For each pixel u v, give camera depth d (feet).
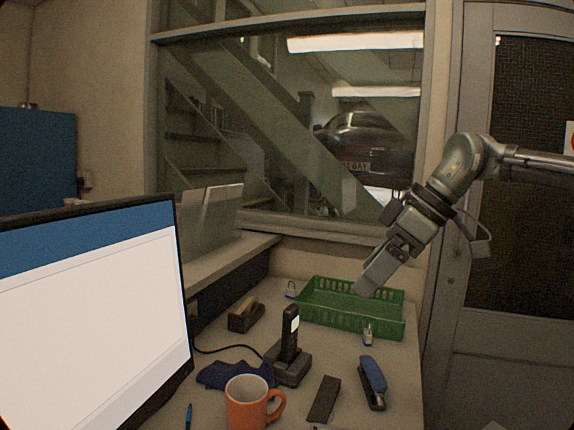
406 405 2.038
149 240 1.506
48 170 4.928
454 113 3.279
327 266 4.108
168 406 1.924
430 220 1.227
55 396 0.974
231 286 3.395
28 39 5.664
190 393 2.067
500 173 1.118
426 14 3.233
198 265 2.792
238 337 2.813
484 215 3.430
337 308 3.456
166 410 1.888
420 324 3.740
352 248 3.953
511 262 3.387
